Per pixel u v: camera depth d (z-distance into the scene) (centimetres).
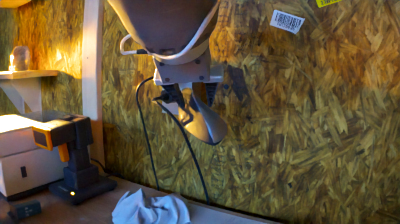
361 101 44.6
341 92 46.1
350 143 46.4
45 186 57.0
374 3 40.8
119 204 48.5
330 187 49.1
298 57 49.0
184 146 63.4
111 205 54.8
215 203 61.6
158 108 65.5
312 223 51.5
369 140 44.7
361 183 46.1
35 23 89.9
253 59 53.1
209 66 36.8
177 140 64.1
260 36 51.8
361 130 45.2
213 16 27.6
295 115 50.8
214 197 61.4
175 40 26.9
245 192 57.7
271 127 53.3
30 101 88.8
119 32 68.6
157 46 27.7
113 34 69.7
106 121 74.9
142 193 49.0
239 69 54.8
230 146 58.0
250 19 52.2
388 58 41.2
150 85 65.7
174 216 49.1
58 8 81.4
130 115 70.1
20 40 97.5
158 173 68.2
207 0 24.8
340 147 47.4
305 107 49.7
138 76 67.2
